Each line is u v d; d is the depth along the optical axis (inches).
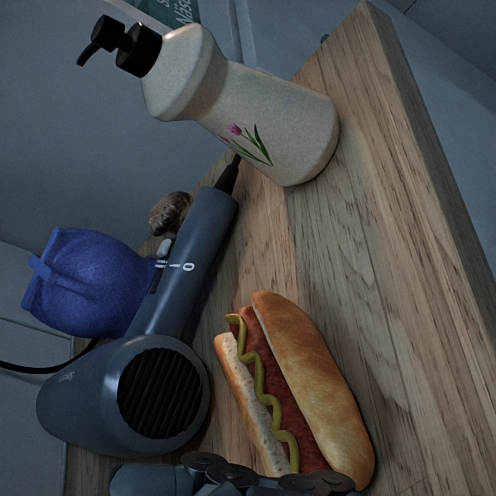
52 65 26.48
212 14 32.65
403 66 21.66
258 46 28.81
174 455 22.24
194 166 30.77
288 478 9.85
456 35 48.86
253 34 29.18
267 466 15.70
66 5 24.94
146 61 18.78
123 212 32.04
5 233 31.93
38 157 29.29
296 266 20.83
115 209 31.85
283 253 21.58
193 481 9.71
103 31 18.29
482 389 14.48
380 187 19.18
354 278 18.69
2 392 28.08
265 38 29.70
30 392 28.84
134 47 18.52
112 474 9.69
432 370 15.63
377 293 17.82
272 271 21.69
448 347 15.52
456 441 14.52
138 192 31.35
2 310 30.25
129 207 31.88
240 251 23.51
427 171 18.03
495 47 49.99
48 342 30.76
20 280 31.71
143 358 20.09
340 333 18.35
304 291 20.12
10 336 29.76
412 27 44.60
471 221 17.90
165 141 29.63
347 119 21.48
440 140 21.63
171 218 25.85
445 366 15.40
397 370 16.41
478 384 14.59
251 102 19.89
